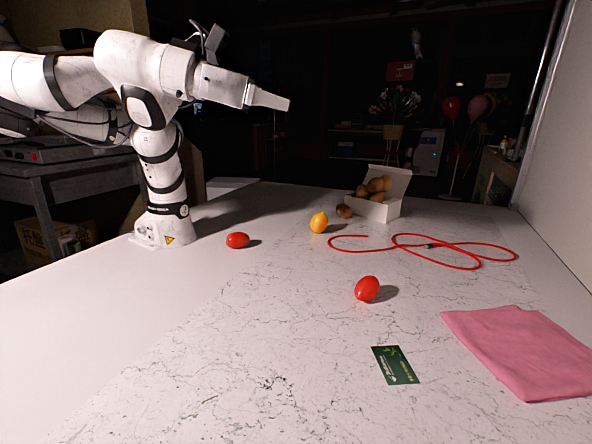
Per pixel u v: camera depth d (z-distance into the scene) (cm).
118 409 43.7
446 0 459.2
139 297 69.9
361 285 67.1
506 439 40.1
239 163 534.9
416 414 43.3
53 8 189.0
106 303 67.7
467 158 571.0
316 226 103.1
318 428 41.3
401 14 534.5
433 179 545.8
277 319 62.6
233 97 54.7
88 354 53.6
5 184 153.2
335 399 45.4
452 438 40.2
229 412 43.3
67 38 168.7
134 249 93.7
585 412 43.9
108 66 54.5
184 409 43.7
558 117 107.7
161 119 62.3
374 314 64.4
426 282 76.6
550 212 101.3
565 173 95.5
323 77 625.6
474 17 505.4
